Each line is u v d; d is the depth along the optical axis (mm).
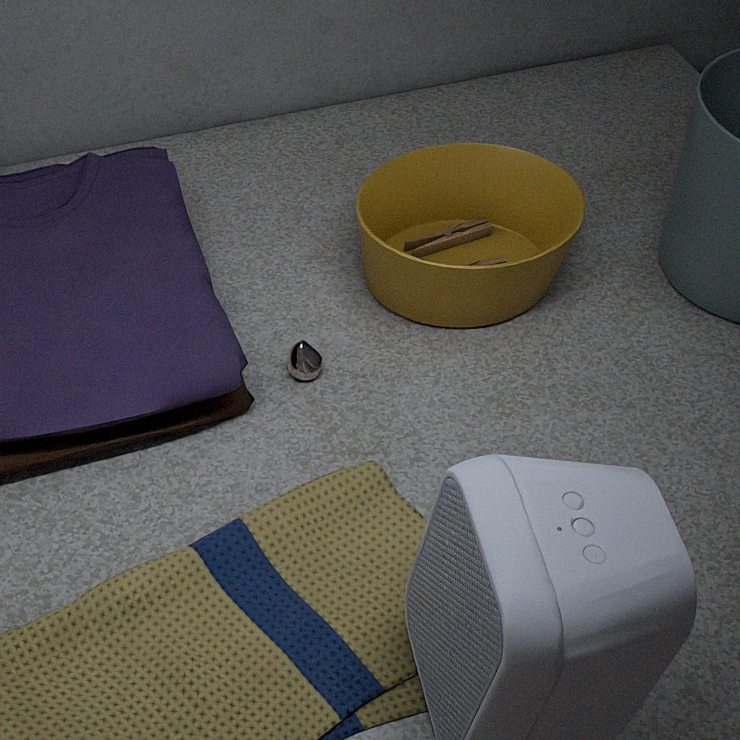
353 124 1081
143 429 818
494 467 607
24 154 1050
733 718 688
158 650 718
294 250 967
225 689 700
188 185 1025
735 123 927
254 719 689
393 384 867
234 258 961
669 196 1006
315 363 879
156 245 899
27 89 1007
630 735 682
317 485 791
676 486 801
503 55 1124
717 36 1182
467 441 830
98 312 860
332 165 1041
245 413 850
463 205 974
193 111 1069
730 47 1197
